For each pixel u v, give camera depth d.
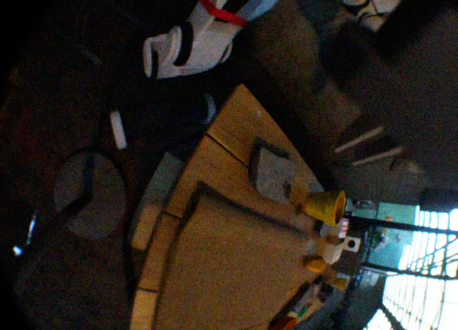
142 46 0.474
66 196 0.373
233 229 0.241
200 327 0.201
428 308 1.447
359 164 0.116
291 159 0.376
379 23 0.172
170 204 0.184
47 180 0.295
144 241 0.574
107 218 0.555
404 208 4.046
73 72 0.301
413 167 0.952
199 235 0.207
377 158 0.094
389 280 6.831
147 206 0.591
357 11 0.187
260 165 0.260
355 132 0.097
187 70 0.496
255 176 0.259
